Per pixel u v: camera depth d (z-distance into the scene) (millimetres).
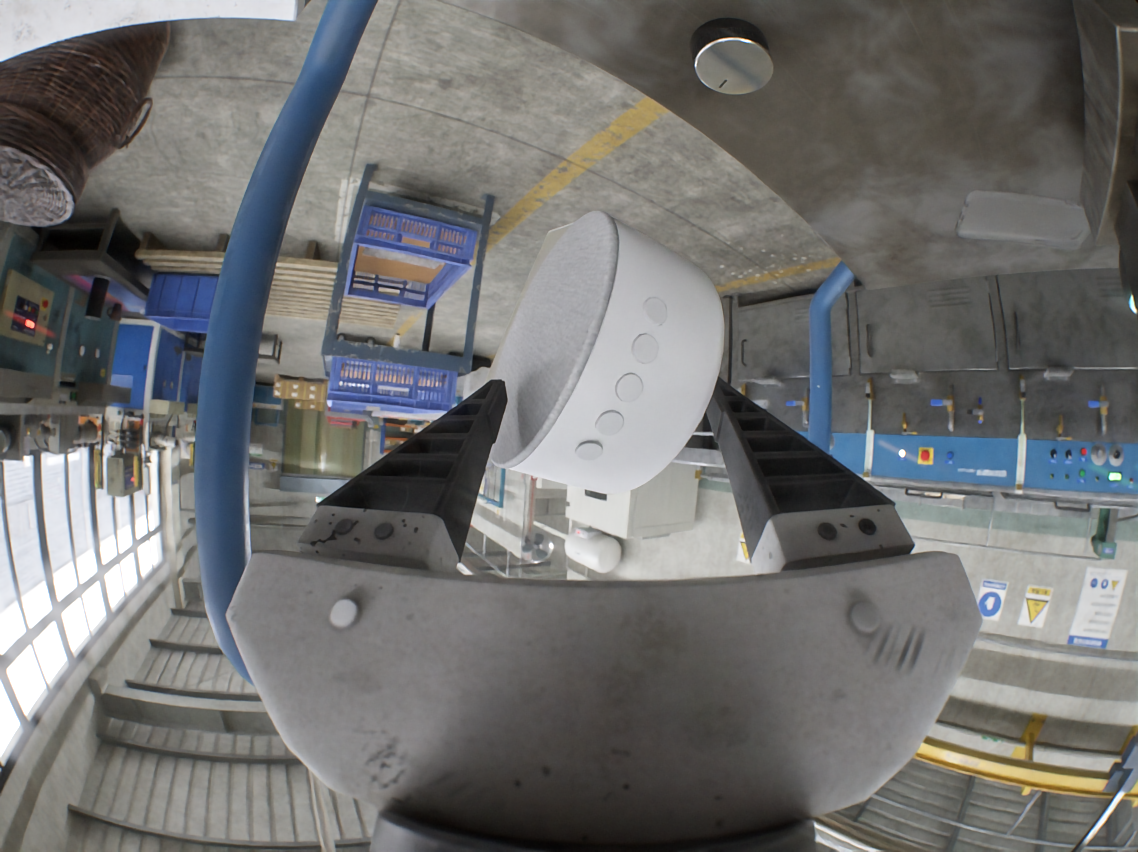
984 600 1263
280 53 499
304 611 57
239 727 2998
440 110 815
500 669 50
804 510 91
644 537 2841
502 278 2077
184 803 1572
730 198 1130
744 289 1881
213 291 1513
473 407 127
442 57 628
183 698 2677
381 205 1091
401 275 1636
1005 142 100
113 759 1394
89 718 1454
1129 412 394
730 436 108
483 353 4267
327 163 988
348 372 1087
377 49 571
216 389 119
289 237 1478
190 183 885
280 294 1959
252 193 120
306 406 9144
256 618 54
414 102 773
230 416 124
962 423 1006
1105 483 475
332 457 10919
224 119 649
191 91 490
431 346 4021
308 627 54
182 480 6265
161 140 611
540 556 5297
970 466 965
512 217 1418
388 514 85
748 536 91
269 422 9868
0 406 515
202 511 117
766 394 1775
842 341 1450
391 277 1743
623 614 56
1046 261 172
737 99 166
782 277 1654
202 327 1754
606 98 768
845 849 868
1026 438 779
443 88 733
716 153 919
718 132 198
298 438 10332
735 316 1952
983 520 1366
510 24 130
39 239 564
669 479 2882
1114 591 546
